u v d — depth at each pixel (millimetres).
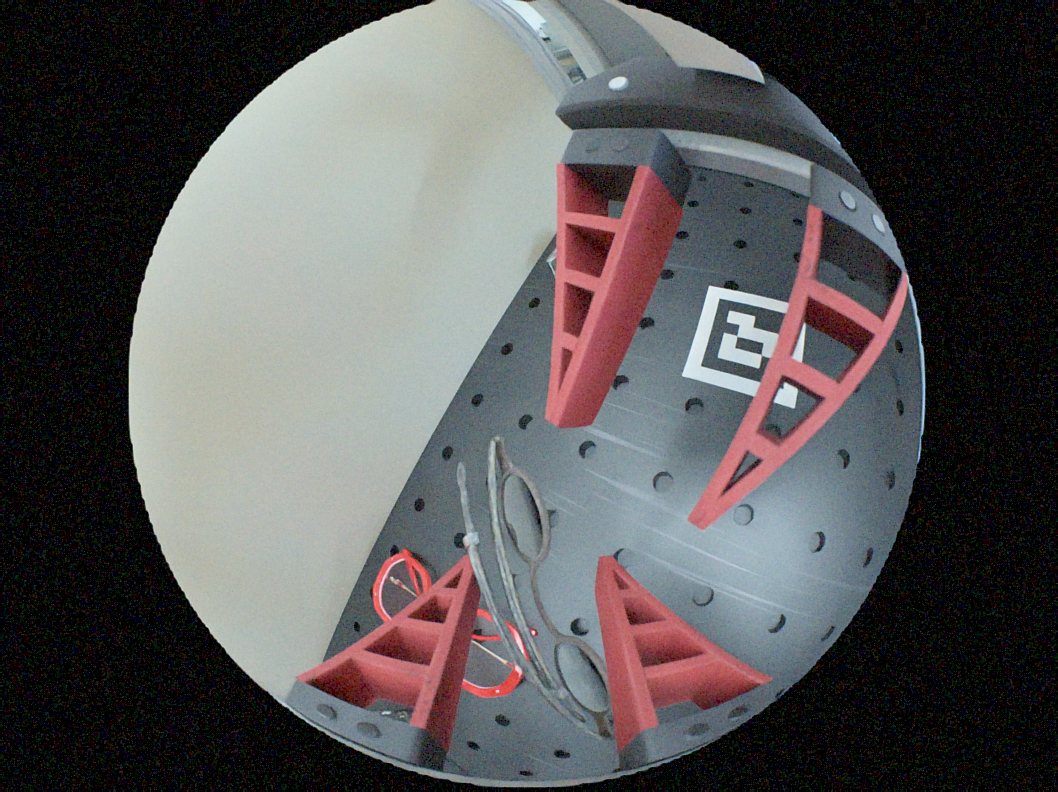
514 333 301
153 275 75
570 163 74
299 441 201
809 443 148
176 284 101
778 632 107
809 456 145
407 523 265
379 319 227
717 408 189
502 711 153
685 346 217
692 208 267
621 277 70
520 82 233
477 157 239
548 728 135
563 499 213
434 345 271
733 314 207
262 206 135
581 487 211
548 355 271
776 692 76
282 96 96
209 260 118
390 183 196
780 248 204
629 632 59
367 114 157
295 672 201
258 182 125
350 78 129
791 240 201
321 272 183
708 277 229
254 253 143
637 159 61
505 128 246
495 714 153
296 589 211
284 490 197
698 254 242
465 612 72
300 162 141
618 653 57
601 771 89
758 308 198
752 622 121
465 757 131
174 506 115
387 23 100
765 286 201
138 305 63
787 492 145
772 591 124
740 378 188
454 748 140
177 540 111
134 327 64
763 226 220
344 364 216
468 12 142
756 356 187
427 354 268
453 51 170
